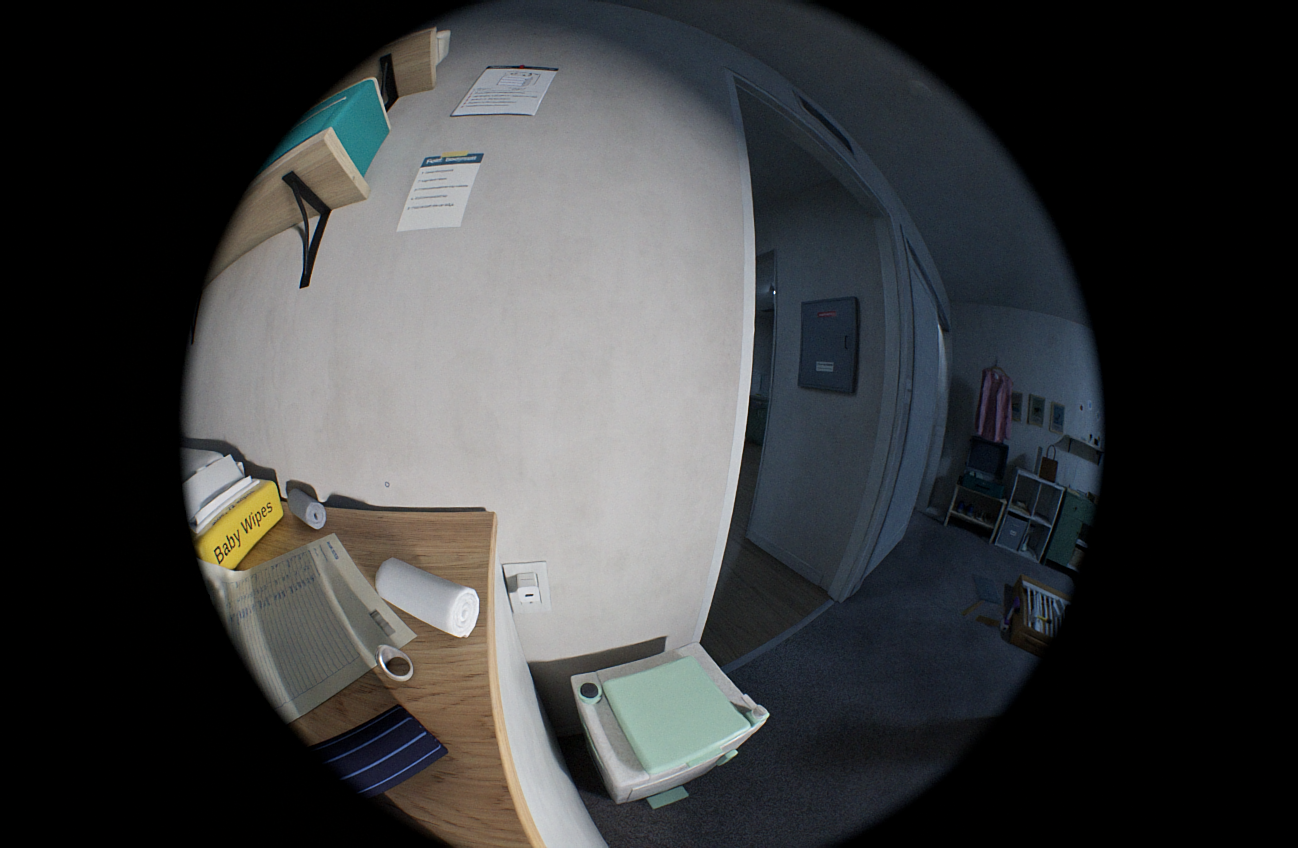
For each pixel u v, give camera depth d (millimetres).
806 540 1432
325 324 202
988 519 1225
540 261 321
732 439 505
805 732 461
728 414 490
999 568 741
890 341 946
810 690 646
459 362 307
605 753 234
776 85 381
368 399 259
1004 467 1182
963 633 506
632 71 256
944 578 1000
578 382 376
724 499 527
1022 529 728
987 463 1413
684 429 458
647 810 250
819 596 1208
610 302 371
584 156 298
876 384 1061
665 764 206
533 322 336
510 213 286
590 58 213
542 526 393
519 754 98
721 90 334
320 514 184
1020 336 855
